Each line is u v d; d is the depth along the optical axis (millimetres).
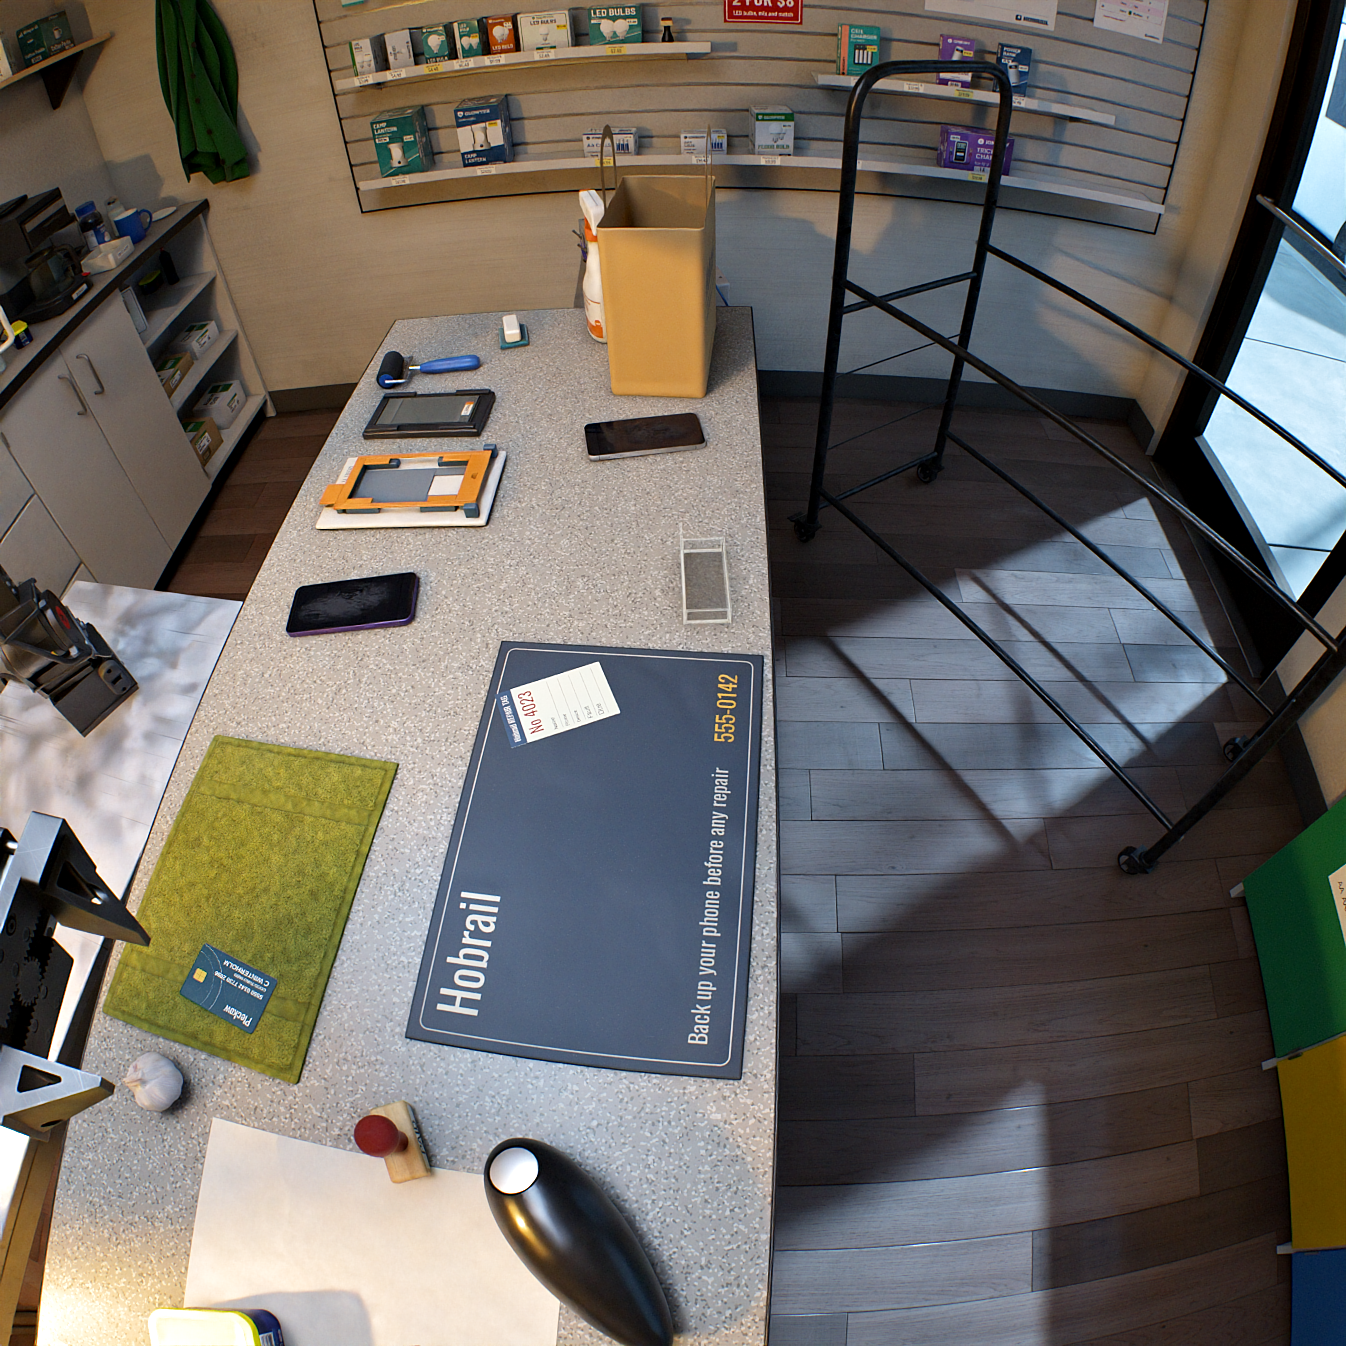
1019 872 1539
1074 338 2267
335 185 2038
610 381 1090
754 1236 463
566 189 2041
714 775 699
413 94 1801
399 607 833
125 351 1826
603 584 850
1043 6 1436
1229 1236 983
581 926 619
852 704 1828
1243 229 1644
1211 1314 888
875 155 1857
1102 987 1362
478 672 786
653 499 929
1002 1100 1253
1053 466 2334
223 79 1709
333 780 712
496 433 1029
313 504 967
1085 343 2274
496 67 1743
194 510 2255
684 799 686
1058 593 2004
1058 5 1424
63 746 806
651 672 772
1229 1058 1216
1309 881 1147
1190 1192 1063
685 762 709
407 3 1588
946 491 2269
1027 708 1789
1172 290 2051
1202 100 1534
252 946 611
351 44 1587
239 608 925
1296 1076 1052
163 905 633
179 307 2078
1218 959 1353
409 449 1022
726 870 643
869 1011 1393
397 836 679
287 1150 505
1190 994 1319
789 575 2086
